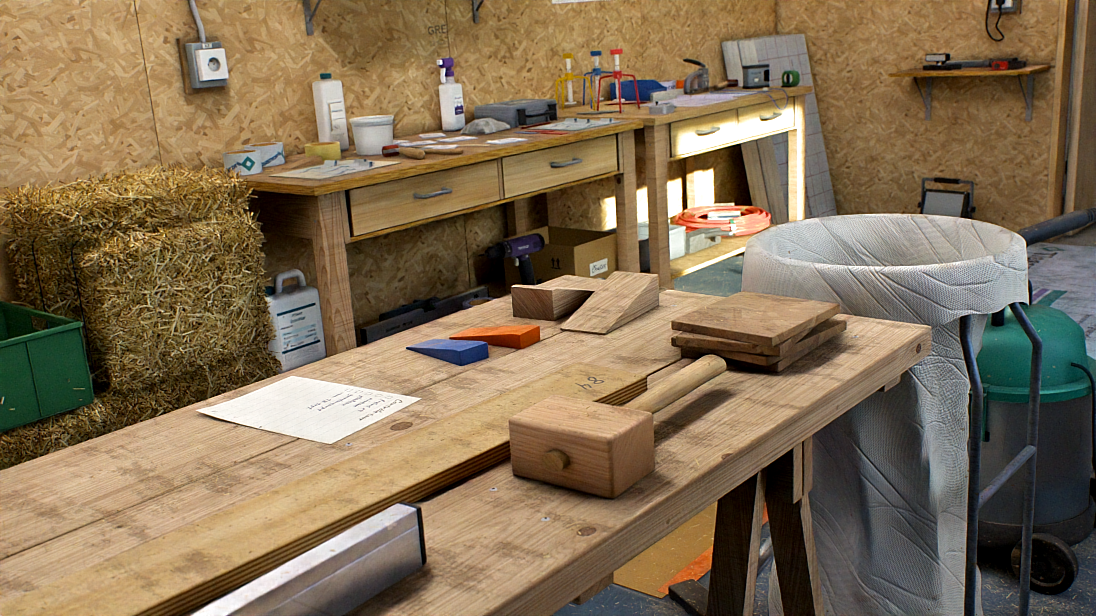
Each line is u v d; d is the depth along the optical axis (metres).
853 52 5.455
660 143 3.952
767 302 1.375
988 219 5.231
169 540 0.908
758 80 4.750
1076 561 2.171
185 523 0.979
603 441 0.954
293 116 3.477
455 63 3.983
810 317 1.300
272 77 3.400
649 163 3.964
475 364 1.365
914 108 5.327
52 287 2.746
